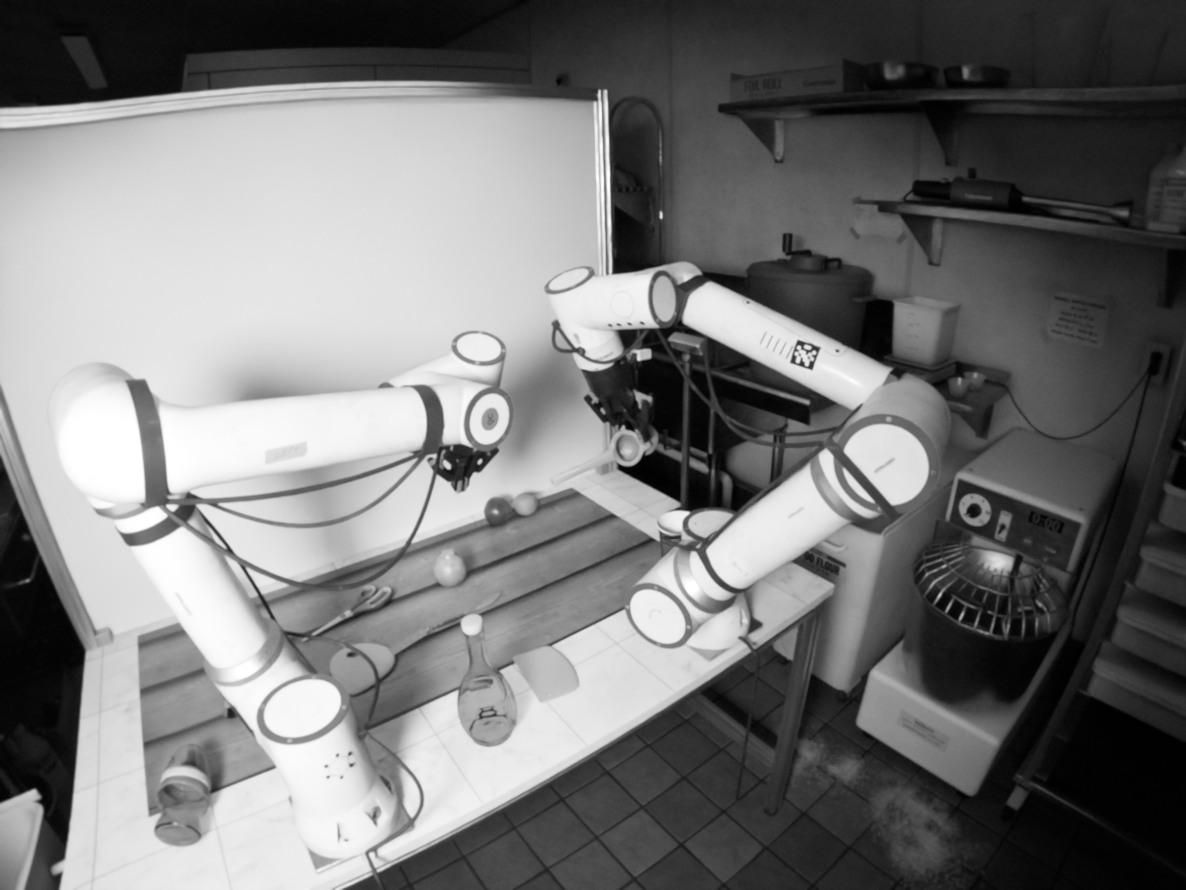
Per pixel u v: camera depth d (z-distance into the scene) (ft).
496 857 4.652
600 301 2.795
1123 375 4.977
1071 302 5.238
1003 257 5.703
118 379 1.659
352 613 3.795
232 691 2.267
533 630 3.691
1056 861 4.032
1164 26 3.904
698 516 3.493
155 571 1.972
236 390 3.657
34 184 2.594
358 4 9.991
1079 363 5.324
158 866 2.083
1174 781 4.495
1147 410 4.848
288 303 3.707
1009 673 4.353
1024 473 4.853
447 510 4.884
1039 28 4.638
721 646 3.435
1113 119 4.406
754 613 3.765
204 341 3.451
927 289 6.517
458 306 4.437
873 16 5.950
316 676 2.342
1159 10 3.899
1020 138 5.172
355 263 3.894
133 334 3.172
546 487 5.427
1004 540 4.699
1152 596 3.546
